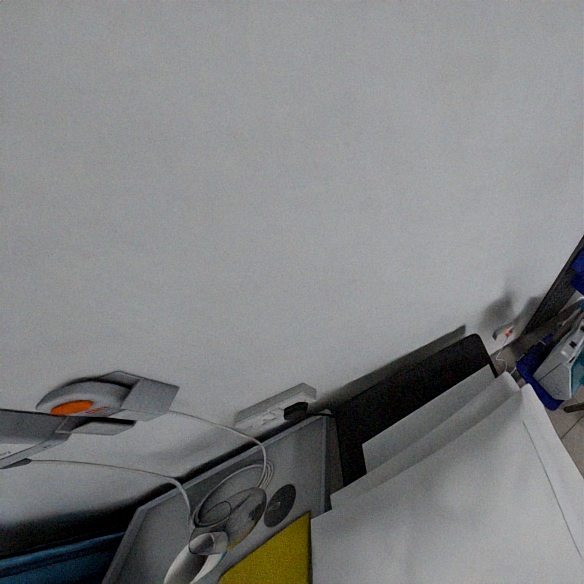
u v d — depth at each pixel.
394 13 0.204
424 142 0.298
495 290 0.784
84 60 0.145
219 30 0.163
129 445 0.381
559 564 0.358
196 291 0.273
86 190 0.180
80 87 0.150
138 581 0.411
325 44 0.195
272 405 0.489
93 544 0.411
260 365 0.418
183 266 0.249
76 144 0.164
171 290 0.259
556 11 0.276
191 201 0.217
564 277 1.101
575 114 0.412
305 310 0.386
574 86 0.368
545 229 0.668
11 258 0.183
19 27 0.129
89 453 0.349
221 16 0.160
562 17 0.284
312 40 0.189
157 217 0.212
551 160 0.465
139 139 0.177
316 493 0.513
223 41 0.167
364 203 0.312
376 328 0.543
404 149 0.291
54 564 0.370
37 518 0.382
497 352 1.559
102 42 0.144
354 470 0.519
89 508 0.434
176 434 0.423
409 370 0.673
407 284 0.490
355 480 0.510
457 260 0.530
